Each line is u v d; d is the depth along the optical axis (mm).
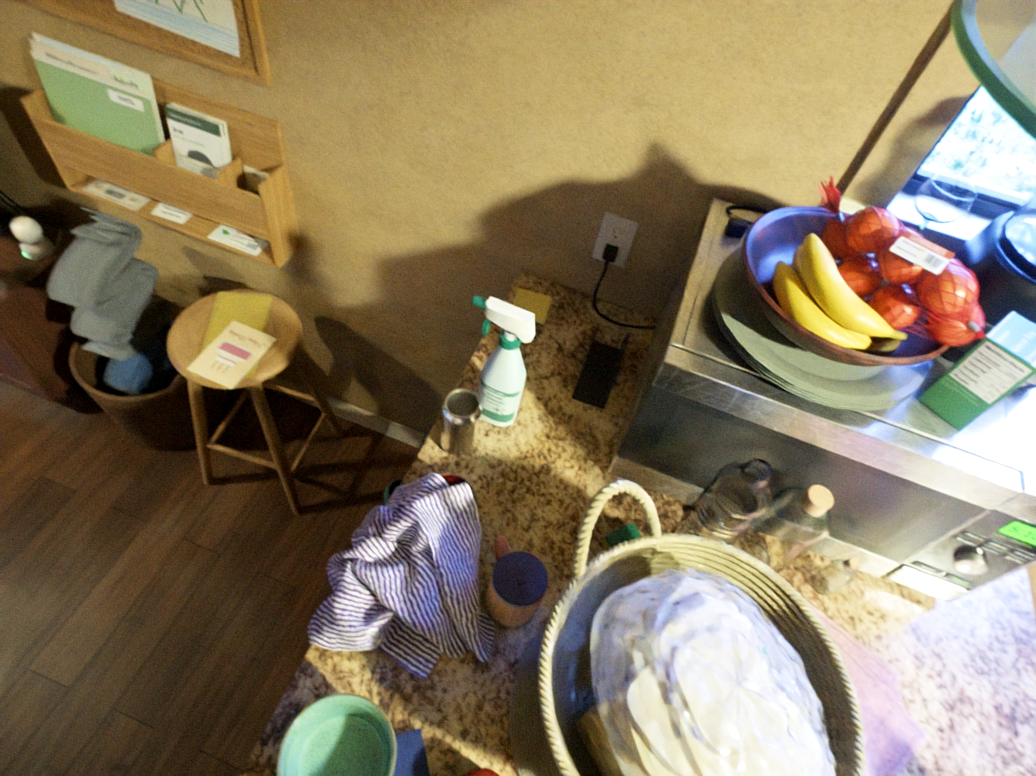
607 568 816
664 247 1249
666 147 1098
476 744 858
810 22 891
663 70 1007
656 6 944
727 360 885
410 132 1263
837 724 743
